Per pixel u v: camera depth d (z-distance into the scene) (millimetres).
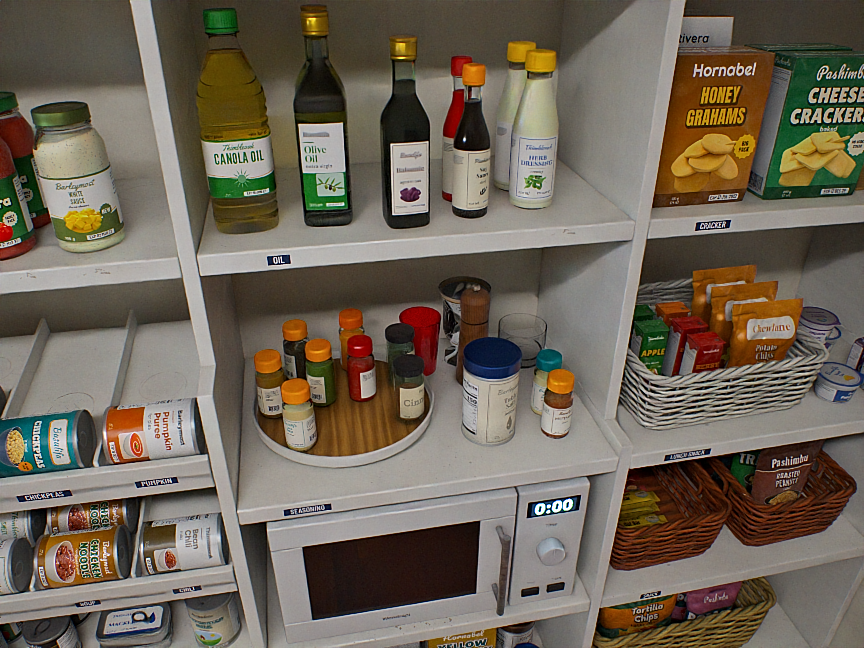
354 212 892
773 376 1018
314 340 1032
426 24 995
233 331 1084
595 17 918
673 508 1322
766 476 1221
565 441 1018
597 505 1085
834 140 905
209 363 848
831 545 1246
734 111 859
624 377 1060
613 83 888
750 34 1097
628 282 912
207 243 806
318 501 915
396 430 1008
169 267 776
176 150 715
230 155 775
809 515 1228
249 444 1012
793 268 1359
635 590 1167
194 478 861
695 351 1017
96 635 1022
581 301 1069
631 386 1037
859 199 944
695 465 1269
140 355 1035
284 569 977
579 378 1109
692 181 897
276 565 969
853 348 1138
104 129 979
